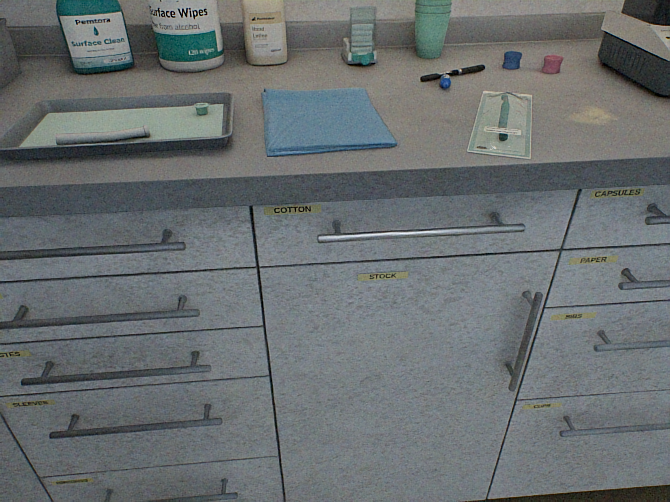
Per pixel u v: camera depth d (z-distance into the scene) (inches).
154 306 27.72
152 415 32.83
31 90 33.02
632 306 30.94
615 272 29.24
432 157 24.22
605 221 27.09
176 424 31.44
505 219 26.45
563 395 35.39
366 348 31.05
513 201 25.86
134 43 40.22
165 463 35.85
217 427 34.11
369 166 23.46
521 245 27.53
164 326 28.60
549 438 38.23
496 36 42.33
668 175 24.57
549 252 27.99
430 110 29.56
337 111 29.07
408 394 33.90
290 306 28.58
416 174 23.33
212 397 32.36
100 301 27.20
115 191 22.51
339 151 24.88
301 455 36.76
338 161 23.94
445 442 37.39
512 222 26.60
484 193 24.24
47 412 31.77
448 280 28.50
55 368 29.70
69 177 22.72
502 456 39.08
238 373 31.31
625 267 29.09
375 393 33.54
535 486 41.99
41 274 25.89
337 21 41.12
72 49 34.90
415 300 29.14
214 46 36.23
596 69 36.06
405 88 33.00
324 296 28.38
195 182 22.59
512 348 32.19
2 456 33.79
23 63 38.38
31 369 29.57
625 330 32.12
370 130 26.59
